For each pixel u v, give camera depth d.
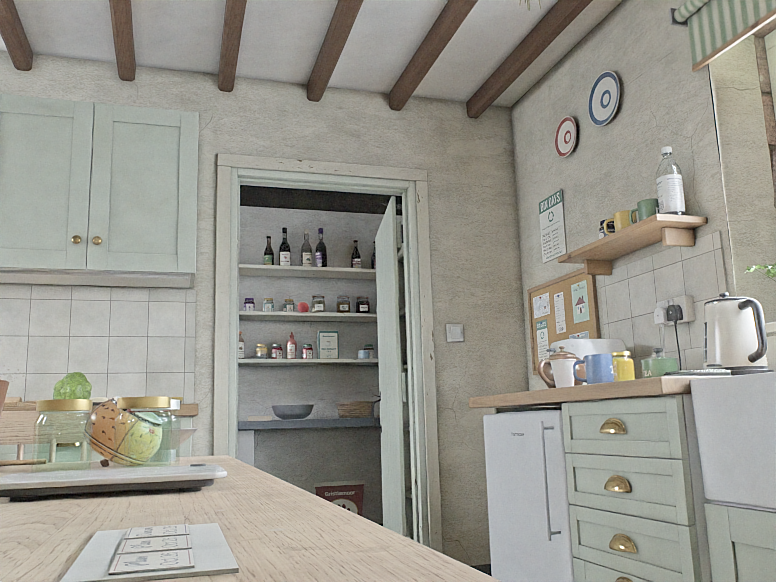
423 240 3.409
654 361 2.254
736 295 2.191
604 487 1.804
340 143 3.392
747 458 1.416
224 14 2.798
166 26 2.872
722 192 2.257
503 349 3.447
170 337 2.992
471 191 3.556
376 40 3.025
